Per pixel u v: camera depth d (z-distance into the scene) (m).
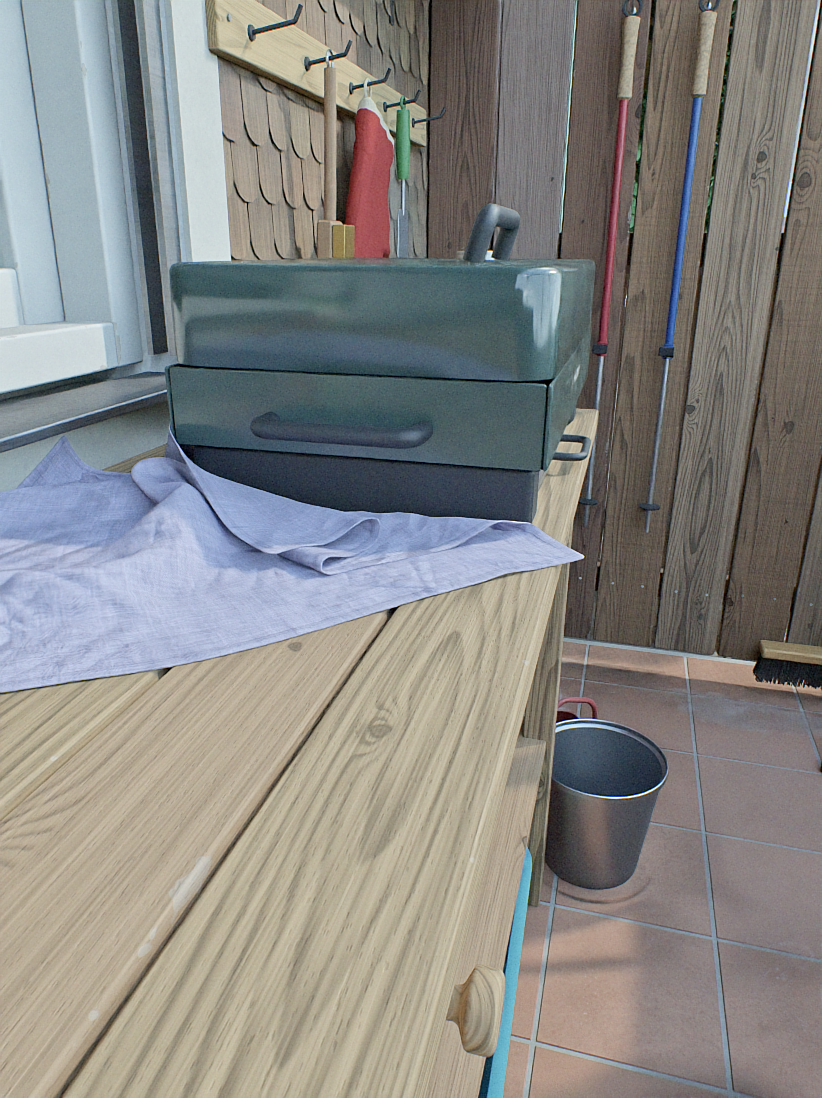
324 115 1.081
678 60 1.565
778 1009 1.113
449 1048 0.720
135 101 0.814
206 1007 0.221
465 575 0.509
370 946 0.240
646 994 1.135
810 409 1.714
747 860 1.386
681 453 1.818
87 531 0.564
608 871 1.300
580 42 1.599
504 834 0.985
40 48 0.787
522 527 0.581
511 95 1.665
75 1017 0.218
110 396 0.773
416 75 1.614
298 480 0.626
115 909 0.253
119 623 0.439
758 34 1.516
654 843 1.425
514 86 1.658
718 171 1.611
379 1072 0.204
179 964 0.234
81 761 0.326
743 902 1.296
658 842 1.427
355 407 0.584
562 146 1.672
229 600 0.473
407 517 0.590
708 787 1.574
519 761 1.125
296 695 0.375
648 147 1.630
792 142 1.560
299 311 0.570
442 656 0.412
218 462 0.640
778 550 1.833
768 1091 1.004
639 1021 1.095
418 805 0.302
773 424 1.745
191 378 0.612
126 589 0.457
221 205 0.921
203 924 0.248
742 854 1.400
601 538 2.768
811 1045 1.062
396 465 0.600
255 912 0.253
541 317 0.533
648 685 1.942
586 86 1.623
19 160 0.801
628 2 1.555
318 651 0.417
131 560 0.474
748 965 1.182
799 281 1.638
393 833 0.287
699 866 1.372
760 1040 1.069
